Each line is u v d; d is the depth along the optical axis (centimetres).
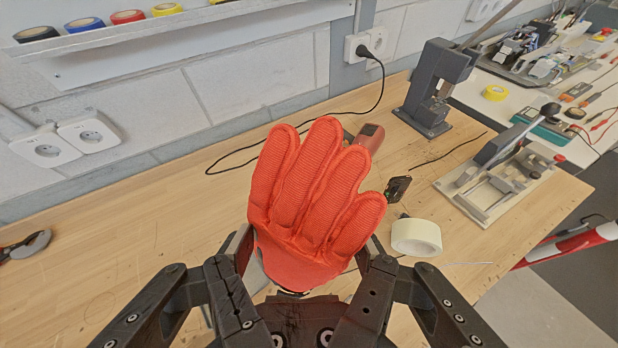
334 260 13.0
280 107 77.3
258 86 67.4
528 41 97.6
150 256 53.7
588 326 110.5
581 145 70.5
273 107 75.8
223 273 9.7
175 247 54.8
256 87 67.3
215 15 42.5
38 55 34.4
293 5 55.2
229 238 13.3
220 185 66.5
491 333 7.2
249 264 51.2
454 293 8.9
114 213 61.9
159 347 8.1
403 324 43.0
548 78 91.6
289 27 58.4
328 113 85.6
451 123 79.9
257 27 54.4
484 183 61.5
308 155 10.7
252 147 76.4
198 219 59.5
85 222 60.4
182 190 65.9
